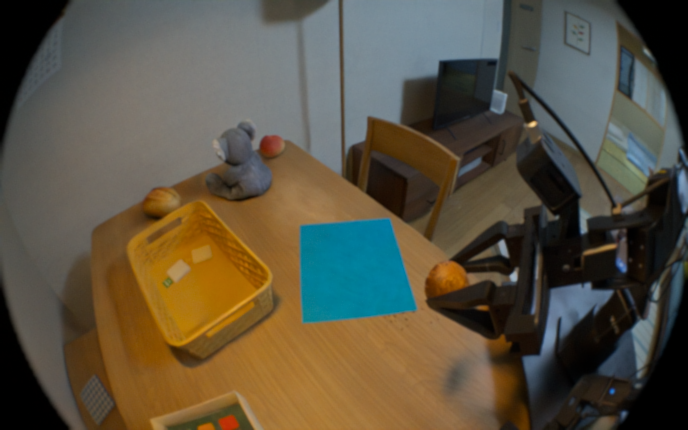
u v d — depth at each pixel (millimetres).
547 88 2509
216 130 1101
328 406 410
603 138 2124
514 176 2153
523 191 2003
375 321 534
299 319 539
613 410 144
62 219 764
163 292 566
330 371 460
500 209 1848
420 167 1010
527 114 147
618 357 324
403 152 1044
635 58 2079
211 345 452
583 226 1684
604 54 1593
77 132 683
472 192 1988
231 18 861
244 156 751
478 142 1657
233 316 535
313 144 1457
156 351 458
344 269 627
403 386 433
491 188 2025
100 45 573
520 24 2244
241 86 1063
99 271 595
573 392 234
